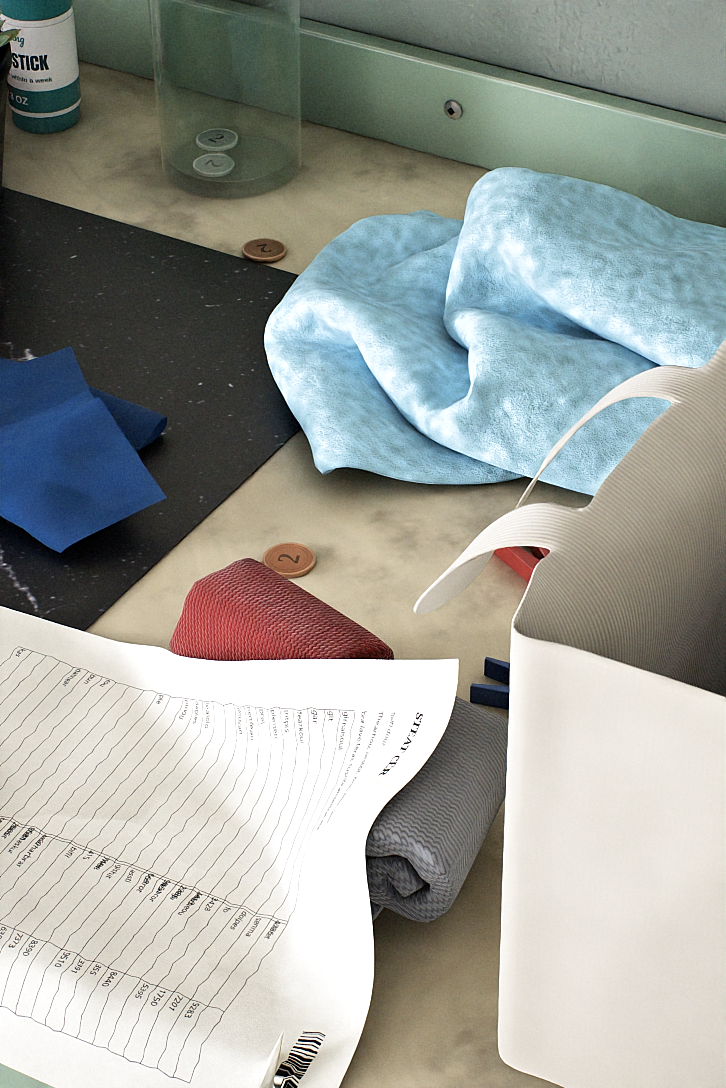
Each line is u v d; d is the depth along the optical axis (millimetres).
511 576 1144
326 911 949
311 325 1254
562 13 1386
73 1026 944
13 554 1160
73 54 1475
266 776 1026
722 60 1350
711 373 941
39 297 1342
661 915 824
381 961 954
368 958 925
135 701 1077
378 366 1225
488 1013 933
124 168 1458
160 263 1369
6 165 1463
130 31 1534
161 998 939
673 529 894
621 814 812
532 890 851
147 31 1526
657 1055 865
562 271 1233
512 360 1201
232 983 945
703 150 1365
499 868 994
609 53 1384
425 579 1143
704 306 1223
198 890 985
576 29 1387
